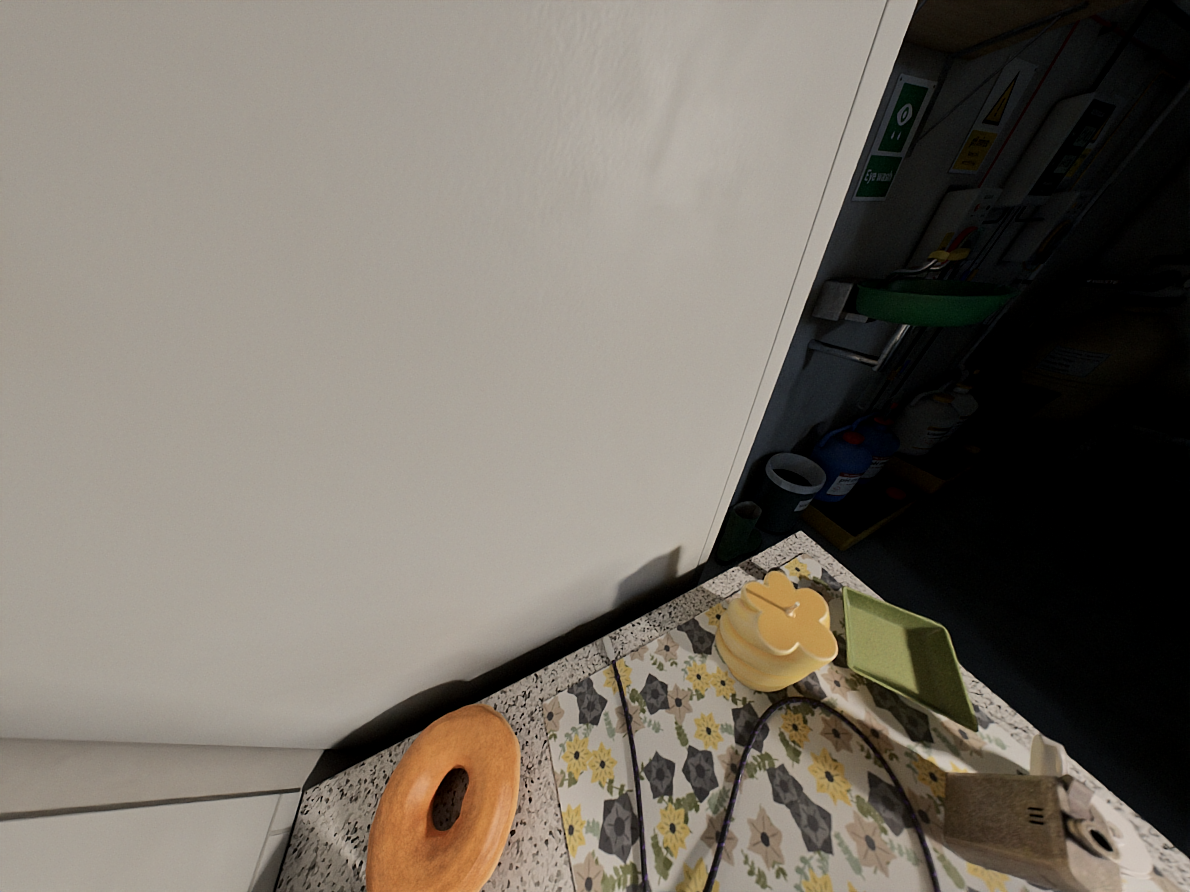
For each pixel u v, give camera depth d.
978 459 1.564
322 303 0.075
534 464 0.141
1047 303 1.469
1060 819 0.133
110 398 0.069
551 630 0.277
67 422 0.068
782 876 0.166
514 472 0.139
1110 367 1.411
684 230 0.104
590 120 0.076
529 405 0.121
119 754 0.137
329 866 0.178
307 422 0.090
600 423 0.143
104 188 0.053
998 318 1.396
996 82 0.637
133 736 0.137
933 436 1.422
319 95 0.057
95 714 0.120
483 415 0.114
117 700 0.121
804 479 1.274
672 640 0.272
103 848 0.122
